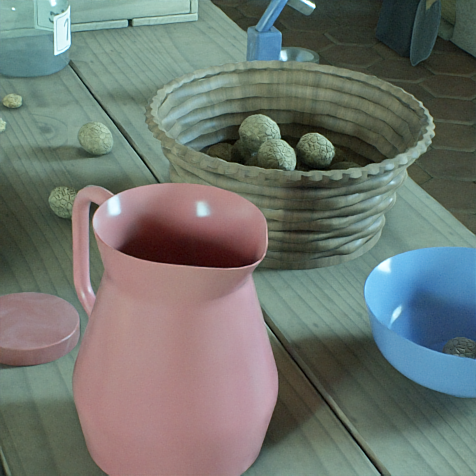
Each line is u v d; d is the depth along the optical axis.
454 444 0.861
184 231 0.825
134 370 0.765
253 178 0.982
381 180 1.016
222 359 0.767
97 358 0.782
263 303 1.005
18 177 1.176
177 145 1.011
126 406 0.771
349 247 1.059
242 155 1.108
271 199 1.002
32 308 0.958
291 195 0.995
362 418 0.882
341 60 3.575
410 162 1.054
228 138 1.175
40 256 1.054
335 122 1.177
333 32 3.767
